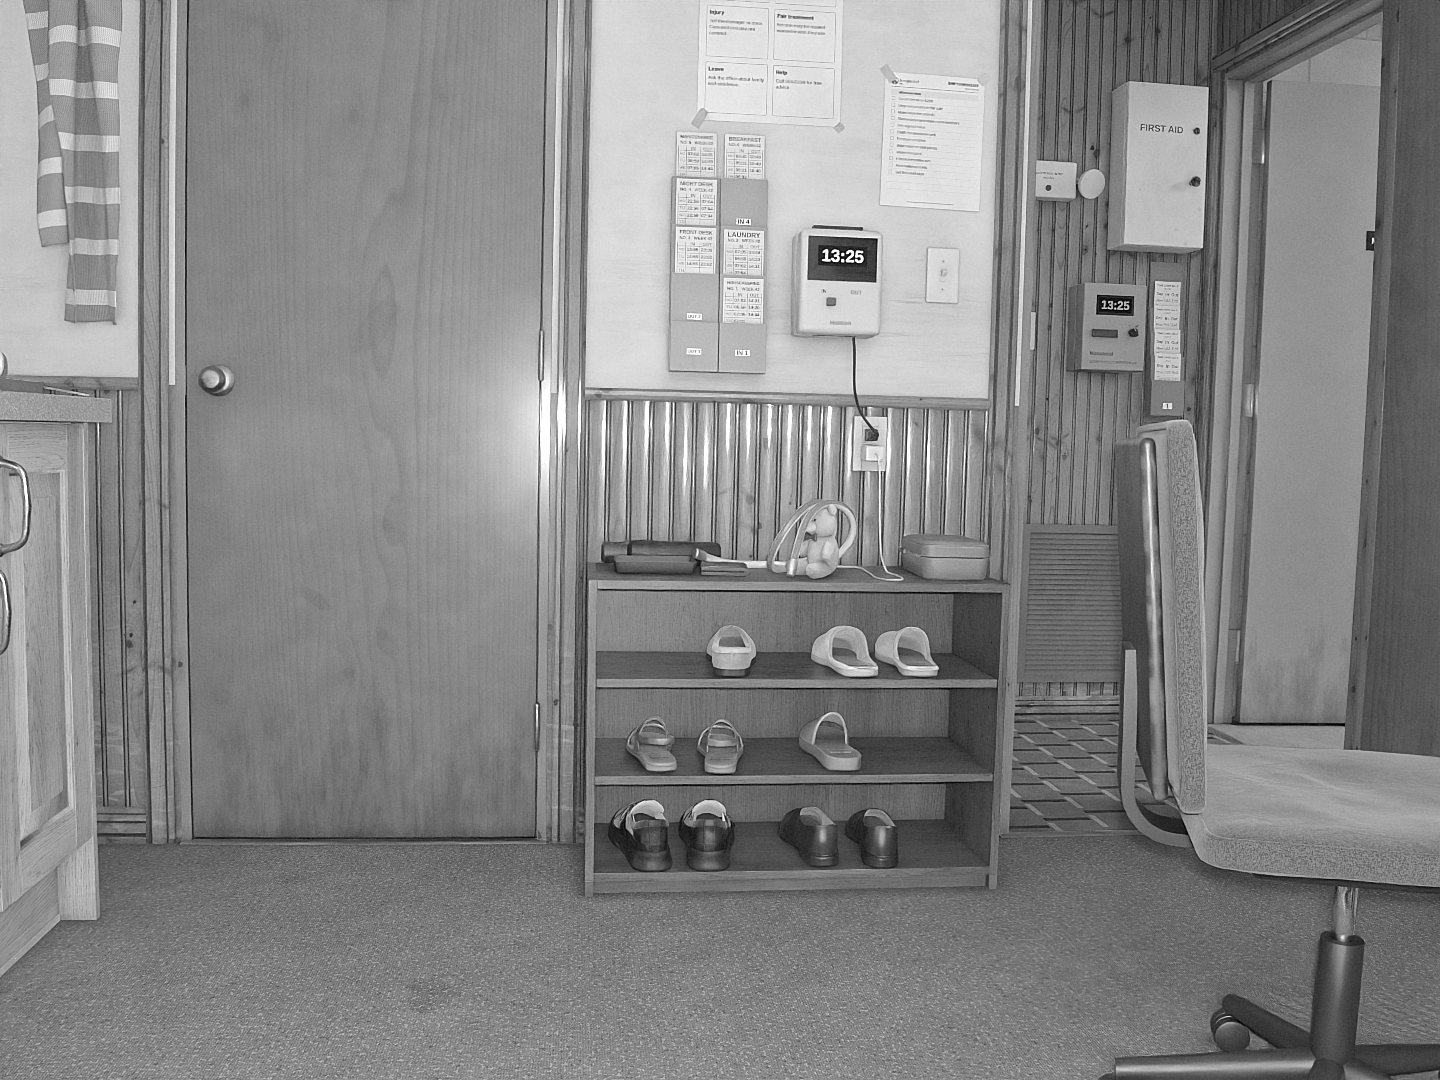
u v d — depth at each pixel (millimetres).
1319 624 3924
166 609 2547
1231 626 3954
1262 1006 1932
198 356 2522
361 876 2434
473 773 2653
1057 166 3789
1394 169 2796
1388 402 2773
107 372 2505
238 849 2566
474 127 2541
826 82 2607
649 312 2611
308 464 2563
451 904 2303
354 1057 1718
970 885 2462
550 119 2556
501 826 2669
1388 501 2770
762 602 2666
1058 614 3971
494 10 2525
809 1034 1826
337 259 2535
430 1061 1715
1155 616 1355
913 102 2630
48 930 2106
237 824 2610
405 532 2596
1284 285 3830
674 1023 1852
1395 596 2737
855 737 2709
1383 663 2777
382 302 2552
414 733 2633
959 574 2451
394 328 2559
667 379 2626
